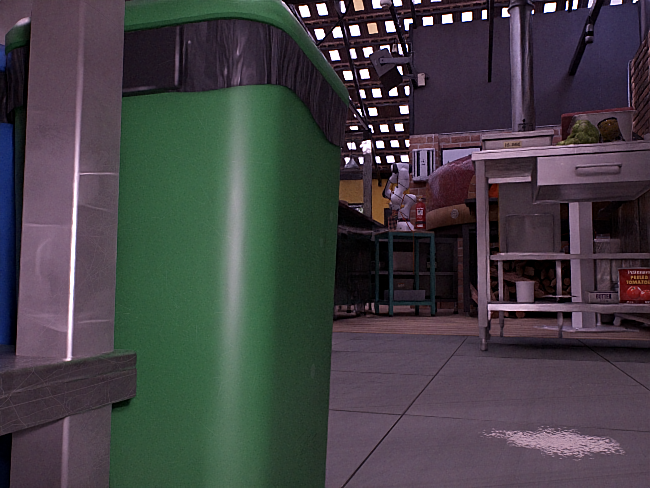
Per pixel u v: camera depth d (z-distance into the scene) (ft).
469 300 17.980
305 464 1.725
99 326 1.139
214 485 1.373
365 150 18.999
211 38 1.401
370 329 12.108
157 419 1.418
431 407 4.129
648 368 6.244
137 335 1.443
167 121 1.444
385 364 6.490
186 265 1.413
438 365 6.425
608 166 7.610
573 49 24.382
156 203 1.444
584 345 8.796
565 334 10.958
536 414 3.914
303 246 1.670
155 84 1.415
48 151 1.110
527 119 17.719
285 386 1.545
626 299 7.682
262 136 1.428
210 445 1.378
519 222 9.828
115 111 1.199
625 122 8.404
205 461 1.378
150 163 1.453
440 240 19.893
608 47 23.973
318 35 28.408
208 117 1.413
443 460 2.854
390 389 4.873
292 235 1.577
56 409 0.983
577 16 24.435
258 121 1.424
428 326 13.162
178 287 1.417
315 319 1.796
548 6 25.043
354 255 16.510
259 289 1.420
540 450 3.041
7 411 0.887
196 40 1.412
